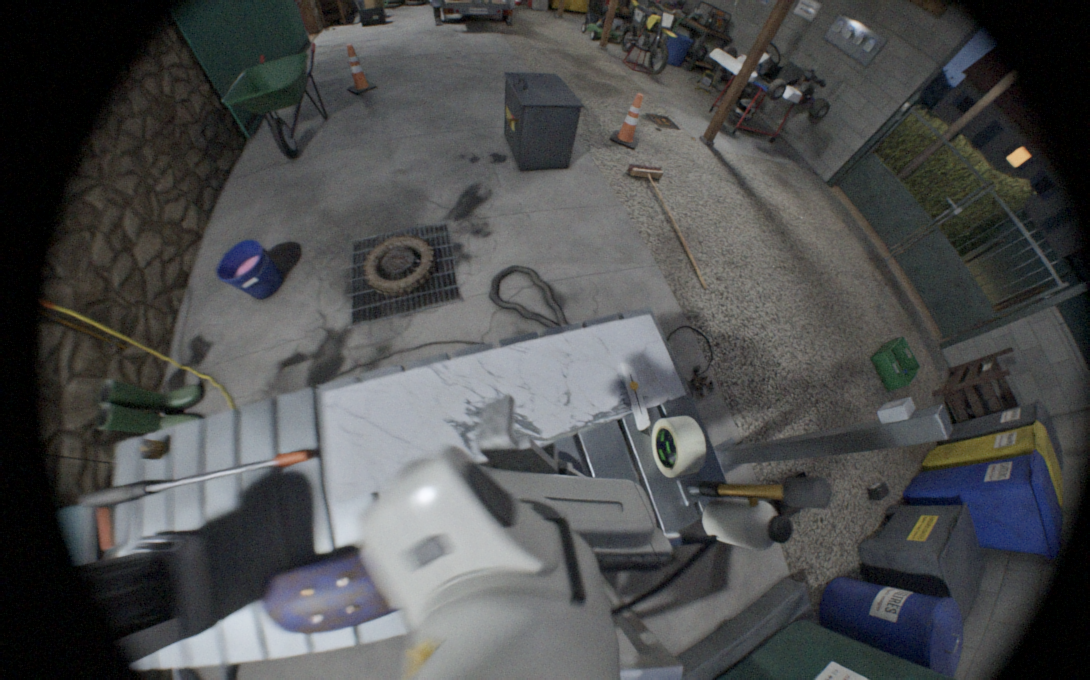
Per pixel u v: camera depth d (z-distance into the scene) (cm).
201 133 120.3
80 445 50.4
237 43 131.6
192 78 102.3
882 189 265.3
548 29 390.8
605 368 60.9
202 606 27.2
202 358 106.5
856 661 61.5
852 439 74.1
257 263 108.9
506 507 11.4
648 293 171.3
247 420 42.7
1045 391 141.5
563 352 60.5
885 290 253.9
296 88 135.1
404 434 48.7
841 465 152.6
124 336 72.4
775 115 359.6
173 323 106.4
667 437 55.3
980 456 123.4
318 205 155.3
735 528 38.2
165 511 32.0
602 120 252.7
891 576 109.3
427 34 311.9
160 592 22.3
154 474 33.5
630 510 19.1
